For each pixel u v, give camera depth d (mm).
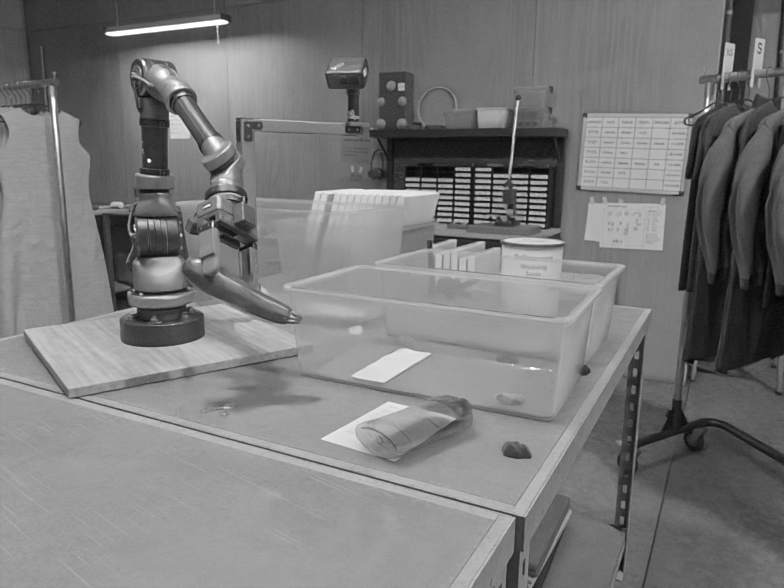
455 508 751
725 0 3536
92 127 5892
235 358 1241
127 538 683
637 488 2649
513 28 4001
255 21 4877
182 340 1324
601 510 2478
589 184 3937
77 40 5795
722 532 2340
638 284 3909
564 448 912
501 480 817
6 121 2915
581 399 1100
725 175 2272
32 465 841
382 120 4280
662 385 3882
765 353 2589
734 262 2337
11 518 718
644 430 3225
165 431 950
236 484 799
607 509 2486
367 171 4645
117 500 758
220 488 789
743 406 3561
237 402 1067
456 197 4169
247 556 655
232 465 848
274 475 823
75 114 5968
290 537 688
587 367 1239
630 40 3707
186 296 1343
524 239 1746
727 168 2270
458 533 700
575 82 3884
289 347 1315
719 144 2276
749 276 2274
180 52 5266
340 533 697
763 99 2362
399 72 4191
